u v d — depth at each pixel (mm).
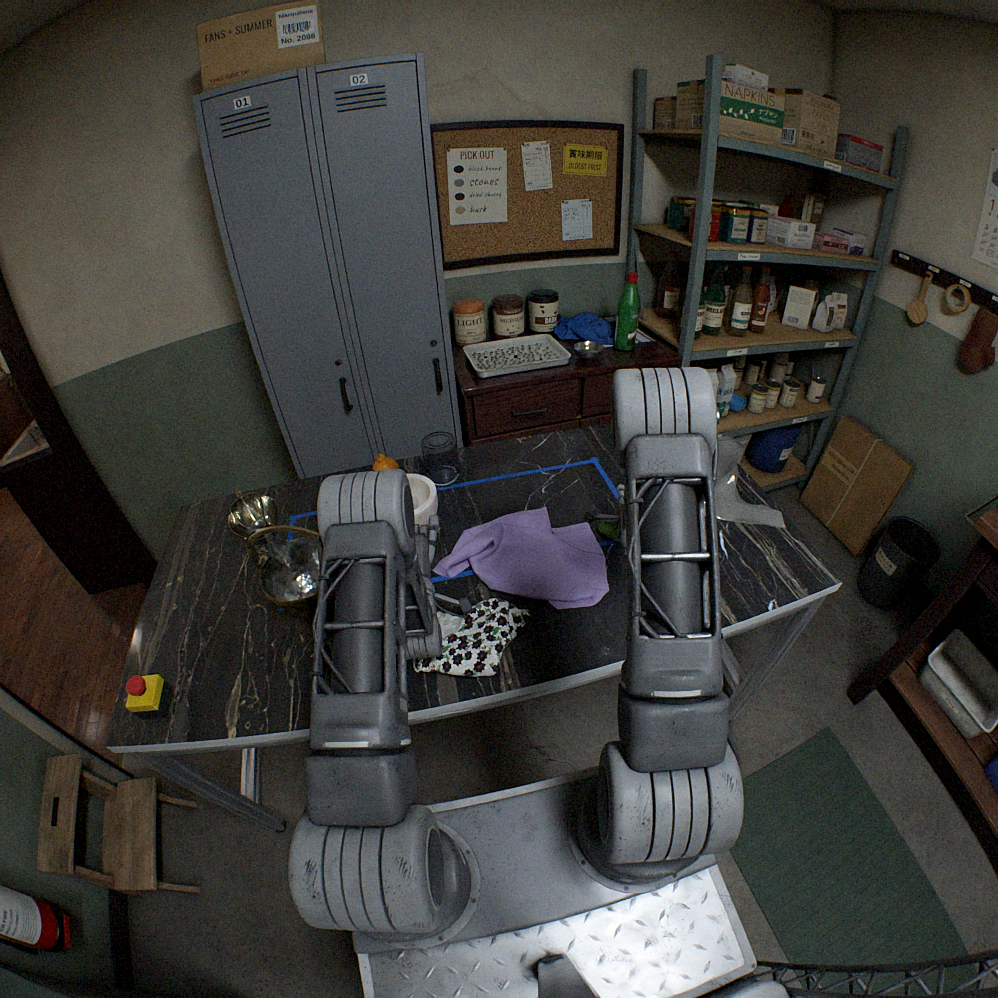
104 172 881
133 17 591
